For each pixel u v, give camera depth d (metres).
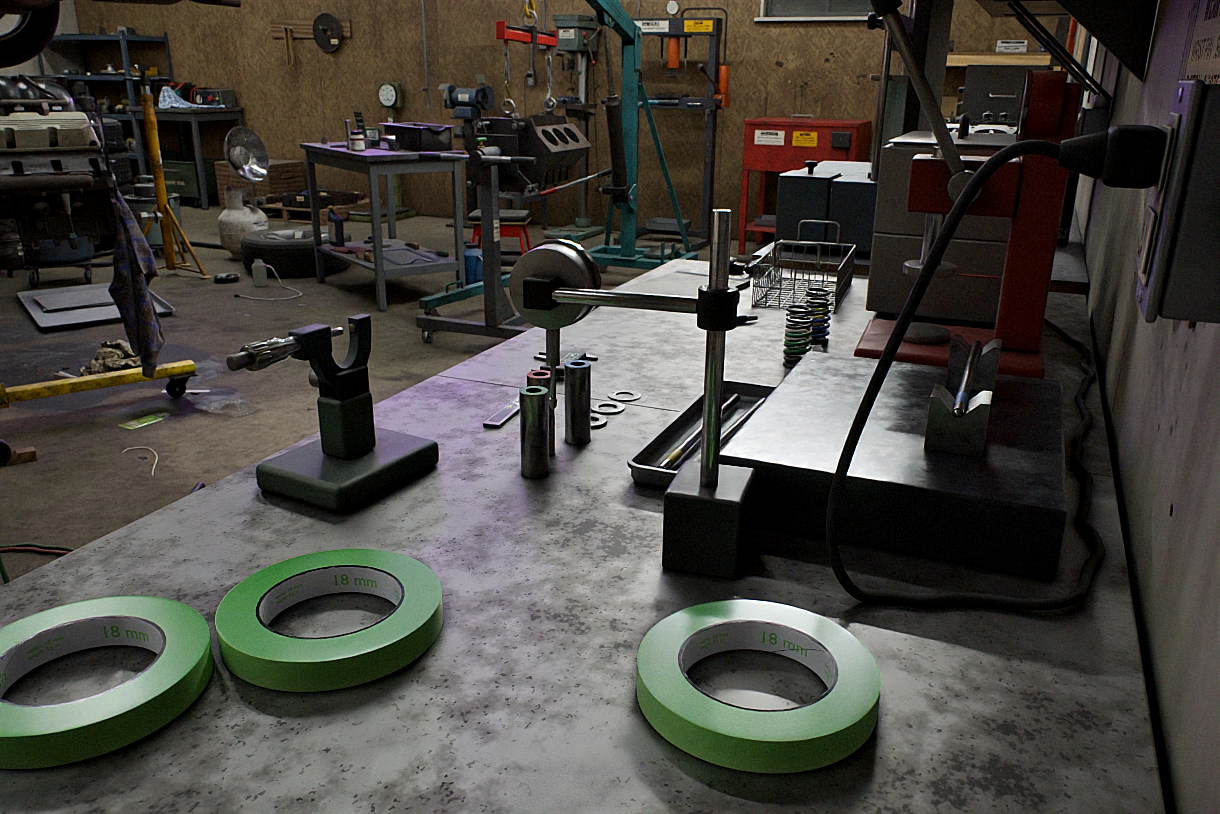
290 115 8.590
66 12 9.120
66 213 3.179
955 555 0.634
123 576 0.609
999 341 0.826
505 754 0.455
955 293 1.210
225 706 0.486
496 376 1.015
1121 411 0.883
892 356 0.533
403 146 5.102
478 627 0.558
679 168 7.325
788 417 0.756
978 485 0.635
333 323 4.809
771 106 6.915
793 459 0.674
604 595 0.594
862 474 0.650
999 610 0.582
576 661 0.527
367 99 8.225
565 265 0.613
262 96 8.647
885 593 0.587
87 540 2.584
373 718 0.479
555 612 0.574
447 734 0.468
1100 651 0.542
